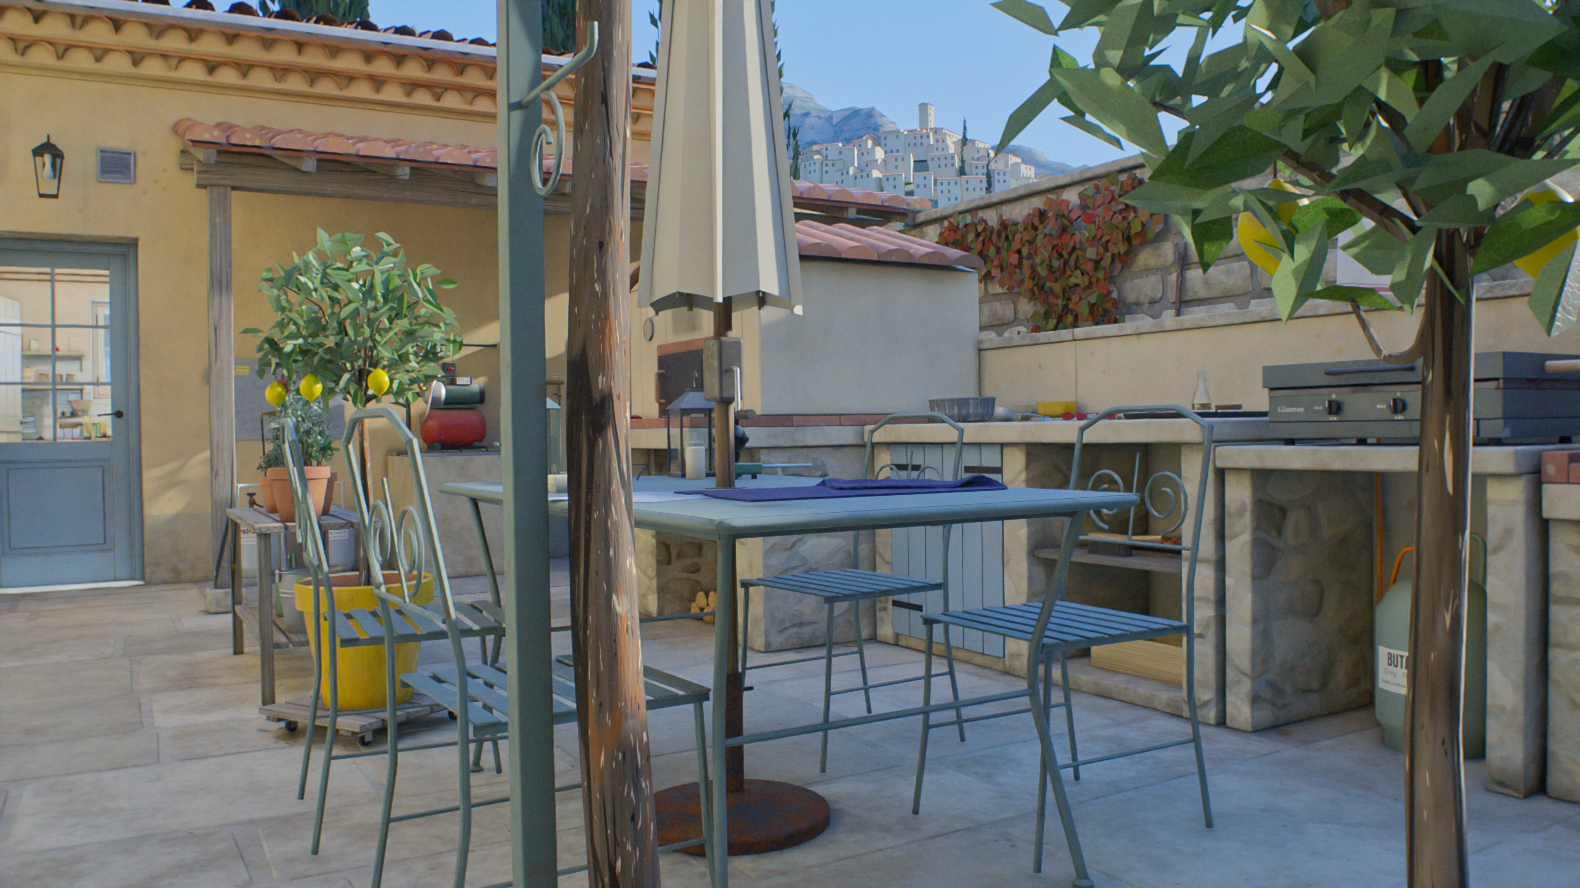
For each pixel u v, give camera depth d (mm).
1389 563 3473
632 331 5618
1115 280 6203
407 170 5994
